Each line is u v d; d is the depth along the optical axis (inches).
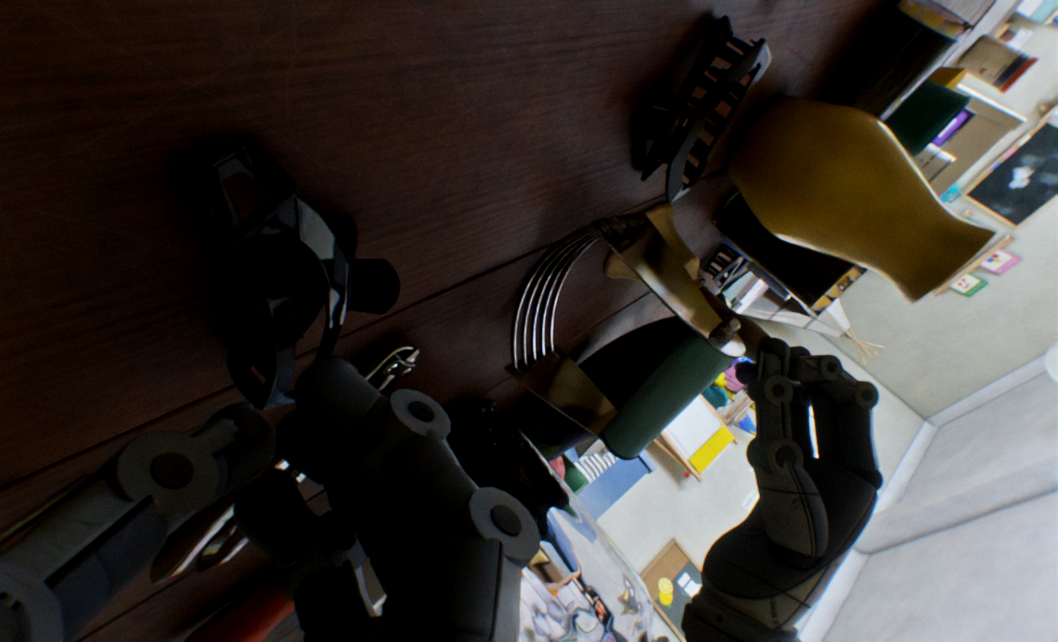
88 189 5.32
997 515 125.29
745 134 16.75
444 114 7.80
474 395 17.78
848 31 16.86
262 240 5.54
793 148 15.49
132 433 8.23
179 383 8.10
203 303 7.31
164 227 6.14
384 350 11.25
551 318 15.92
